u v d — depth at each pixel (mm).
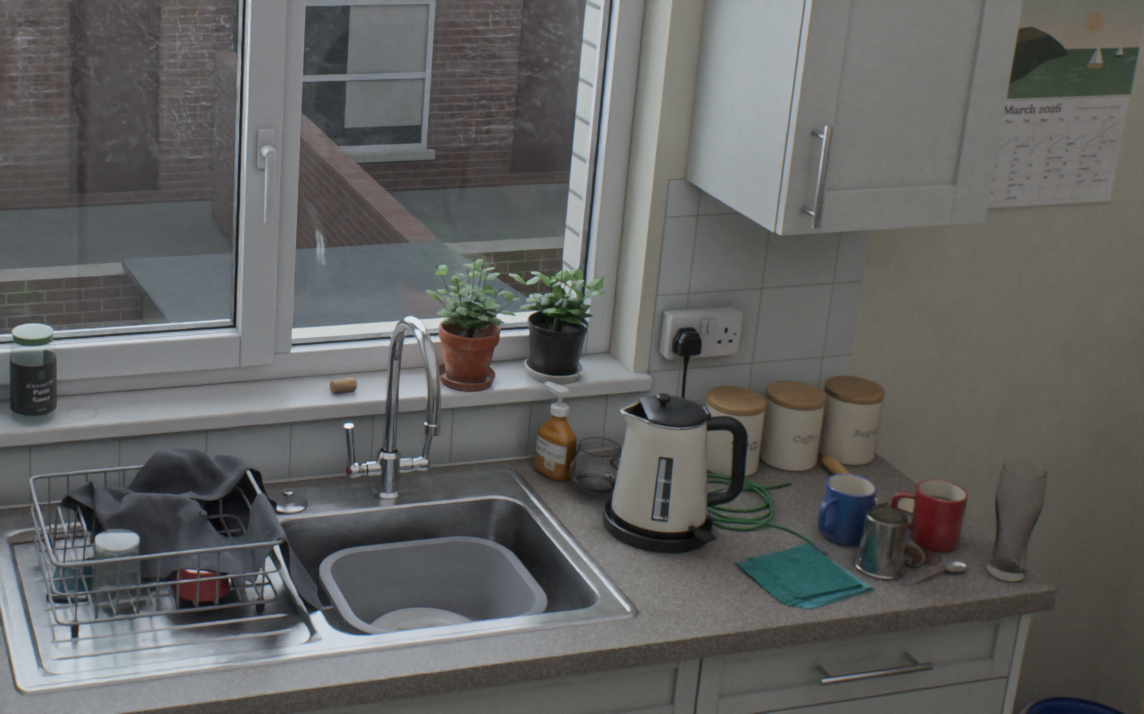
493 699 2532
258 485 2805
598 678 2566
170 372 2958
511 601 2794
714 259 3084
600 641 2521
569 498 2952
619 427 3138
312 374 3037
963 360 3326
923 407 3333
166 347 2917
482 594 2870
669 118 2978
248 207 2881
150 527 2609
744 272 3111
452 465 3055
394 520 2900
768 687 2676
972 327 3307
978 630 2765
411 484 2974
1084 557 3577
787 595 2659
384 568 2843
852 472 3093
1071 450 3476
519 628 2539
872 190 2752
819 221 2688
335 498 2913
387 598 2852
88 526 2696
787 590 2668
